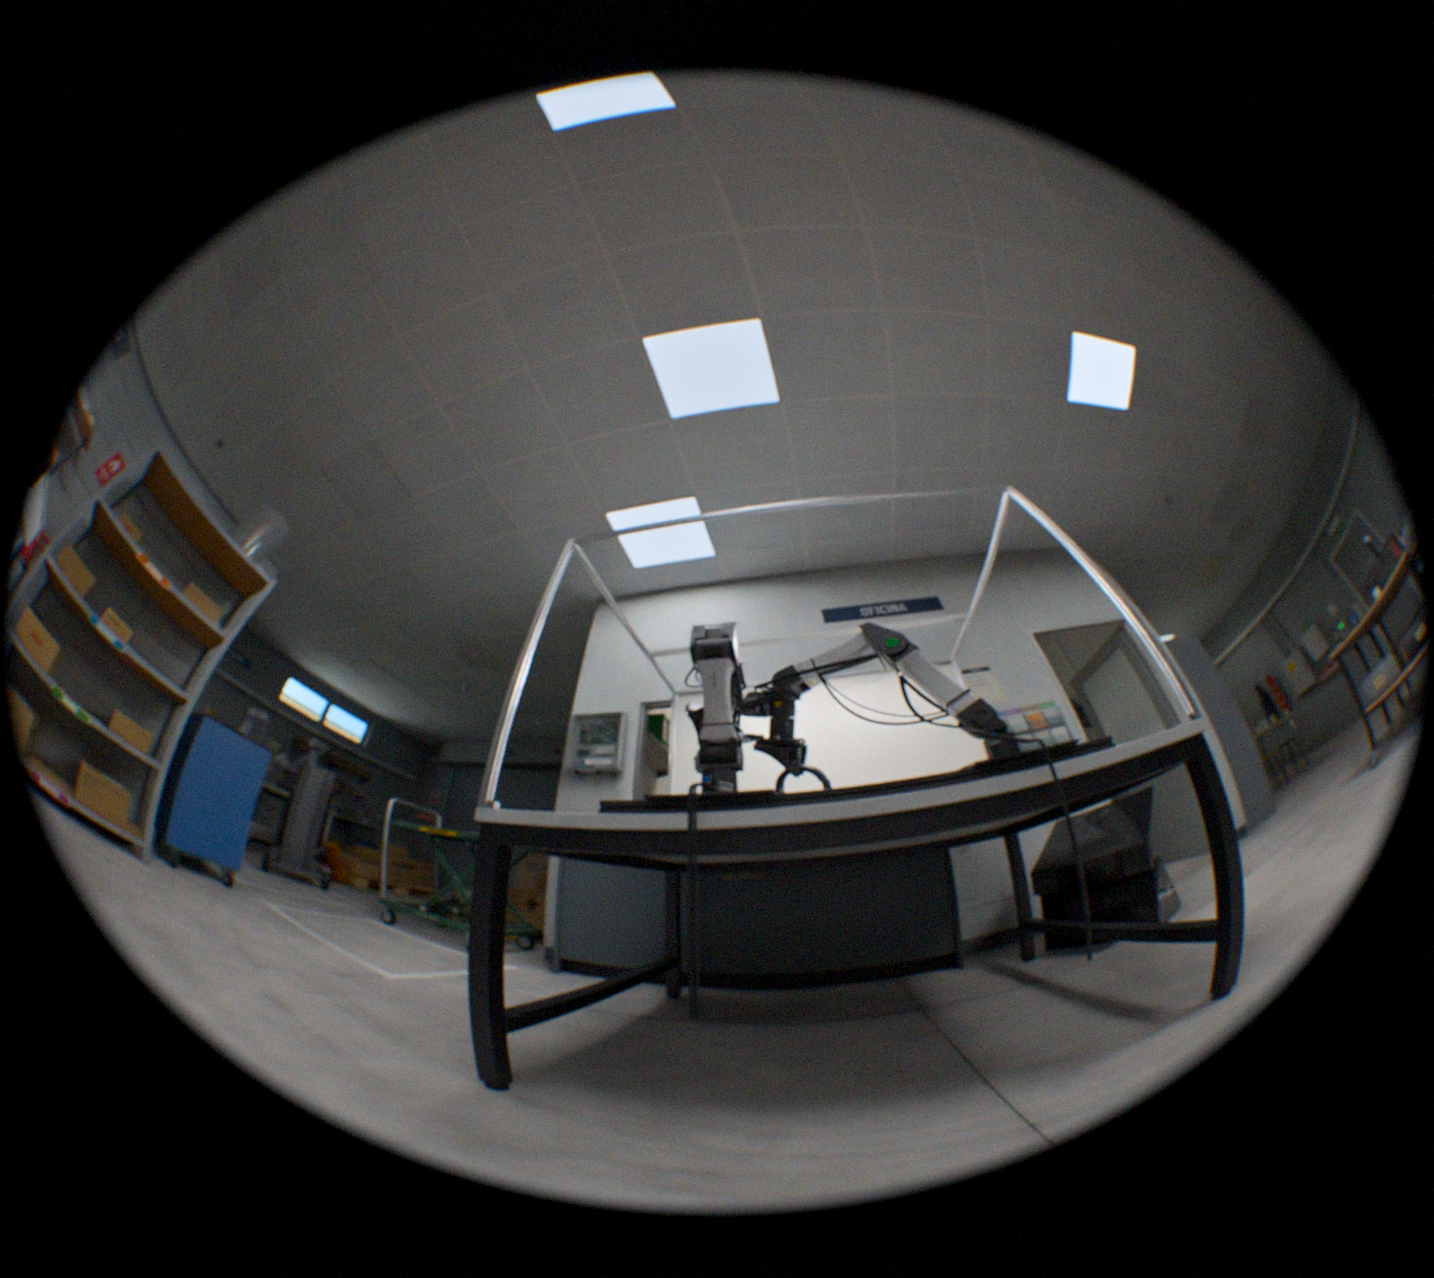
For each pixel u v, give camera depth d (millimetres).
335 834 4008
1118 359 1261
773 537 2823
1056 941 864
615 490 2455
